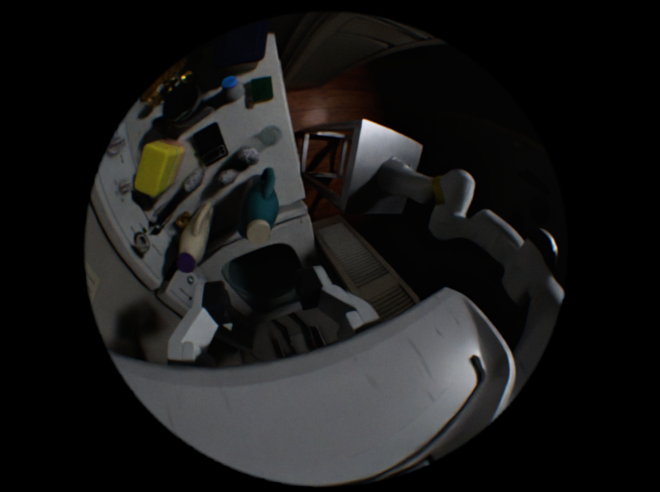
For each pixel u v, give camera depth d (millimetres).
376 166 594
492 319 1408
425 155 1479
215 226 473
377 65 756
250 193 295
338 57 353
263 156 409
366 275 1110
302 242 665
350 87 915
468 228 328
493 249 262
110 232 136
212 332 58
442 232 420
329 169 1416
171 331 391
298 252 689
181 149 255
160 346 285
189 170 323
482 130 832
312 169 1356
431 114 1276
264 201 299
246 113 301
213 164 353
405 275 2266
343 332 66
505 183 890
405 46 168
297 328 1009
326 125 691
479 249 1586
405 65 748
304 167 1190
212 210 408
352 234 1478
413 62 702
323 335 954
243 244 557
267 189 296
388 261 2445
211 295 59
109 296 128
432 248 2571
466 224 331
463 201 340
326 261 1376
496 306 1345
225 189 418
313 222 1696
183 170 312
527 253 136
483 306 1611
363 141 505
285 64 439
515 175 706
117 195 140
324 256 1424
